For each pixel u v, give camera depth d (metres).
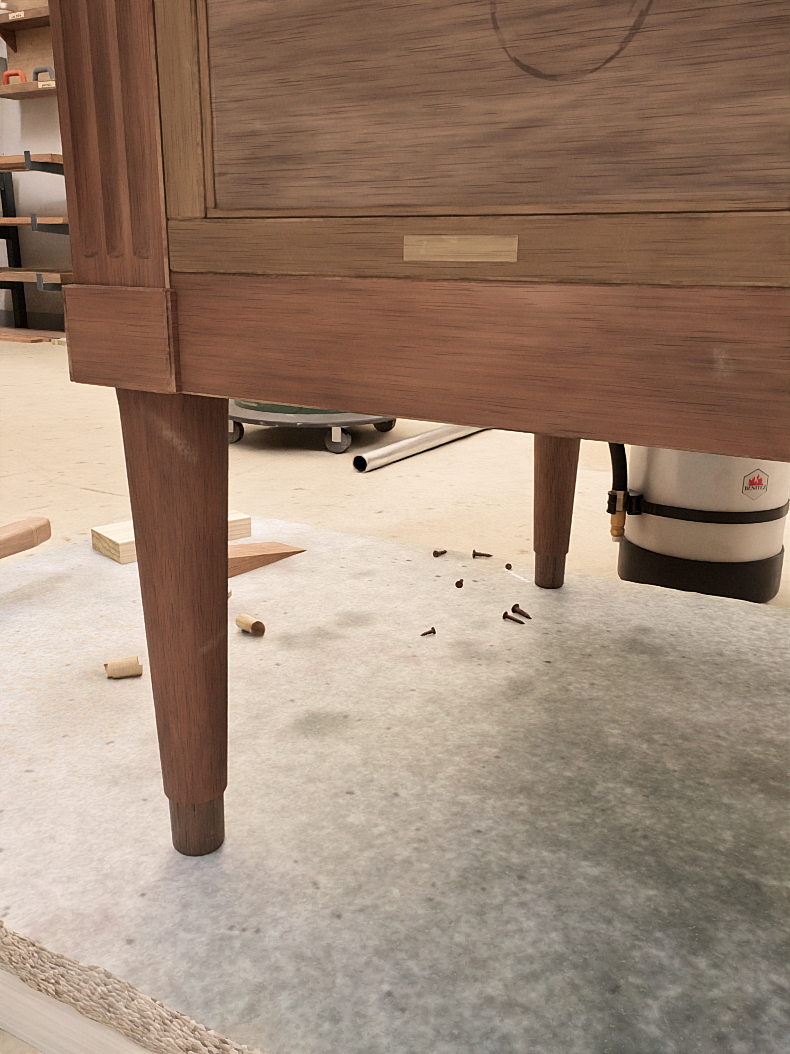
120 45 0.391
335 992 0.426
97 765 0.608
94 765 0.608
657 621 0.848
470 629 0.827
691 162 0.288
